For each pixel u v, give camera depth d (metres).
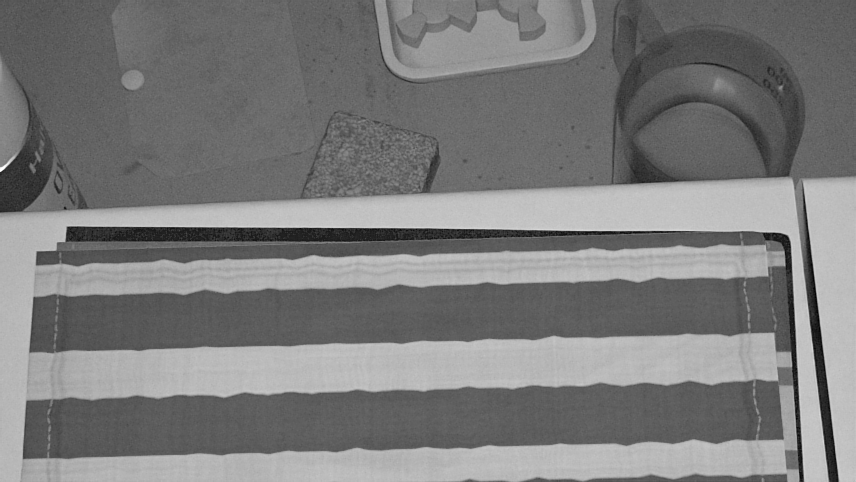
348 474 0.561
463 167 0.883
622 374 0.570
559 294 0.581
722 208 0.594
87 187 0.884
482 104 0.895
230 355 0.576
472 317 0.579
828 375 0.574
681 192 0.597
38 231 0.598
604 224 0.593
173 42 0.911
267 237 0.593
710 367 0.571
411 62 0.900
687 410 0.566
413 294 0.582
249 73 0.903
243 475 0.562
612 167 0.881
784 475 0.558
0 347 0.583
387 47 0.881
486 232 0.592
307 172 0.884
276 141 0.889
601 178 0.879
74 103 0.901
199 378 0.574
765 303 0.578
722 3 0.912
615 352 0.573
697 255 0.585
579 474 0.559
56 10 0.921
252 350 0.576
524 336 0.576
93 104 0.901
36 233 0.597
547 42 0.903
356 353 0.575
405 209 0.597
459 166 0.883
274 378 0.573
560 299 0.580
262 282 0.585
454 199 0.598
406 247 0.589
